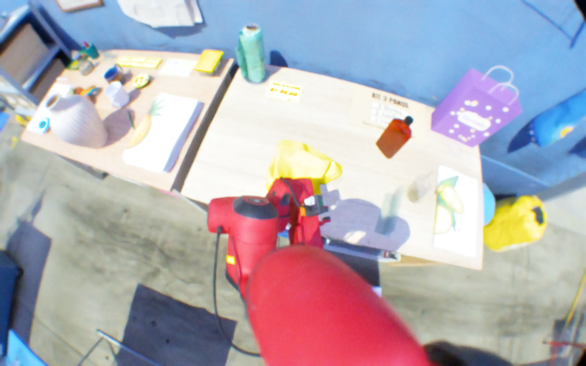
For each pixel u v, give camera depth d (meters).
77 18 0.866
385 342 0.104
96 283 1.315
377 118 0.907
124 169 0.812
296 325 0.130
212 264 1.405
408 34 0.696
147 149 0.792
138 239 1.440
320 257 0.192
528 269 1.373
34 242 1.374
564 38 0.392
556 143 0.790
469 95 0.659
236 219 0.391
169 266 1.389
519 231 1.082
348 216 0.768
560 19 0.353
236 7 0.774
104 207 1.508
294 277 0.167
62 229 1.431
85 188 1.555
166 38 0.985
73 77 1.010
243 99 0.928
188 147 0.849
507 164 1.117
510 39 0.527
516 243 1.124
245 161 0.830
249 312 0.193
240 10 0.785
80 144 0.732
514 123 0.837
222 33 0.911
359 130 0.886
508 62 0.605
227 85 1.101
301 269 0.174
